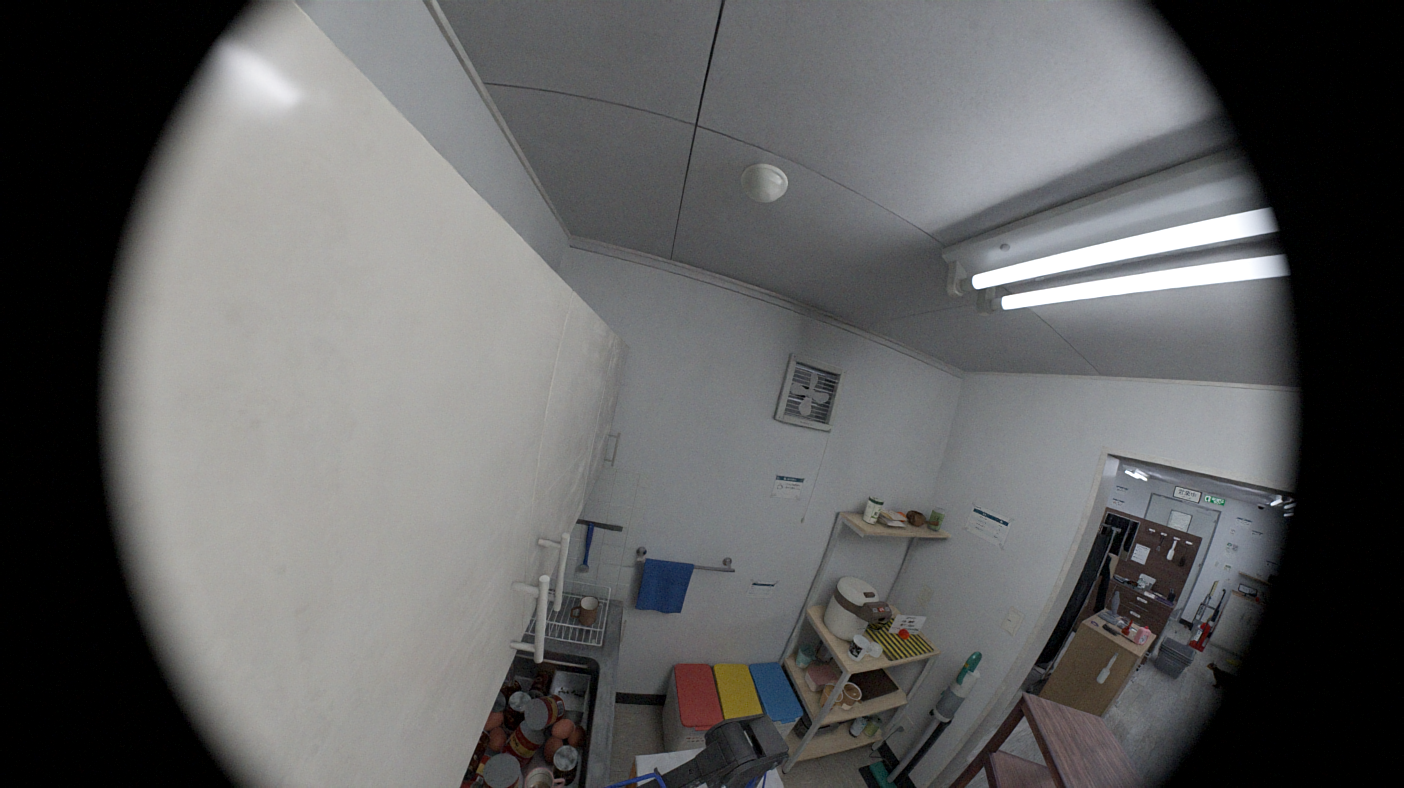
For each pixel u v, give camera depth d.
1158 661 1.300
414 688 0.116
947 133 0.300
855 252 0.712
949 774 0.853
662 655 1.314
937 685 1.056
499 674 0.260
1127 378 0.666
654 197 0.696
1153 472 2.285
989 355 1.067
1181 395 0.489
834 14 0.206
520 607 0.327
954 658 1.042
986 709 0.799
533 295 0.219
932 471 1.476
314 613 0.062
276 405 0.052
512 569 0.286
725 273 1.122
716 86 0.346
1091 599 2.058
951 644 1.087
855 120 0.341
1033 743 1.015
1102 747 0.435
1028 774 0.605
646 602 1.174
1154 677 1.196
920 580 1.392
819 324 1.256
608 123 0.456
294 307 0.052
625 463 1.178
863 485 1.392
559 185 0.698
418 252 0.095
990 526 1.115
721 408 1.221
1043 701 0.708
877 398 1.351
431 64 0.258
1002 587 0.969
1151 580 1.626
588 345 0.455
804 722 1.122
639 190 0.675
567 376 0.378
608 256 1.080
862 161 0.415
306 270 0.053
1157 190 0.172
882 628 1.265
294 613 0.055
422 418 0.123
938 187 0.402
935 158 0.349
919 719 1.050
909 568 1.488
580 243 1.041
